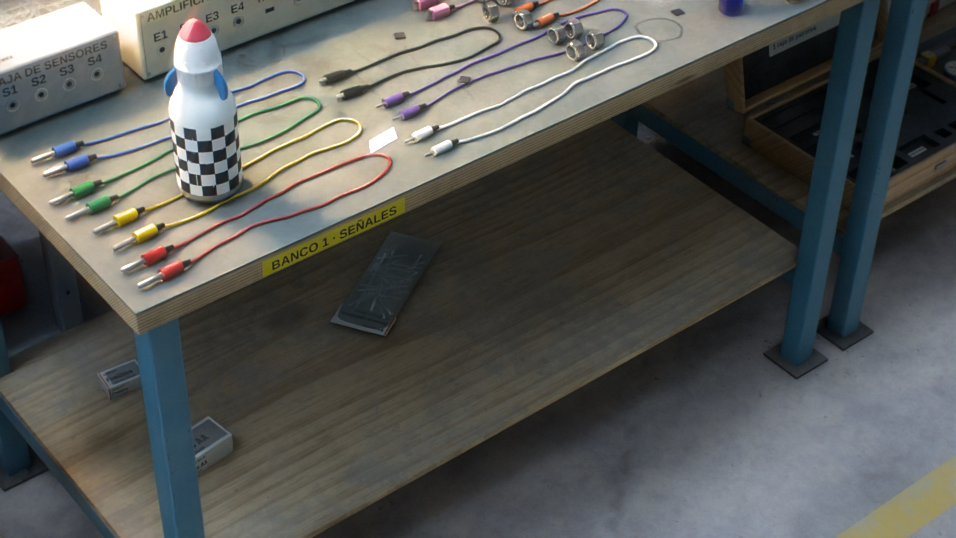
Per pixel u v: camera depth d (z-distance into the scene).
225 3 2.169
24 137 2.063
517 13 2.263
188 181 1.939
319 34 2.256
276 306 2.728
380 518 2.664
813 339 2.932
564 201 2.956
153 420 2.006
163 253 1.880
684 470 2.755
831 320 3.007
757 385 2.913
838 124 2.626
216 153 1.913
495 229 2.892
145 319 1.829
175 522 2.099
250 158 2.037
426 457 2.474
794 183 3.008
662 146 3.456
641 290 2.774
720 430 2.827
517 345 2.665
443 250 2.846
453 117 2.111
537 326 2.701
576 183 2.997
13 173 2.006
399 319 2.708
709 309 2.740
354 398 2.567
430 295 2.755
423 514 2.672
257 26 2.223
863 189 2.813
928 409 2.874
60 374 2.597
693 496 2.711
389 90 2.155
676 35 2.269
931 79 3.180
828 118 2.639
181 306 1.853
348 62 2.204
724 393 2.896
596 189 2.985
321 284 2.772
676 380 2.920
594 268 2.815
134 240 1.900
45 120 2.091
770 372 2.939
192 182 1.937
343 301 2.740
